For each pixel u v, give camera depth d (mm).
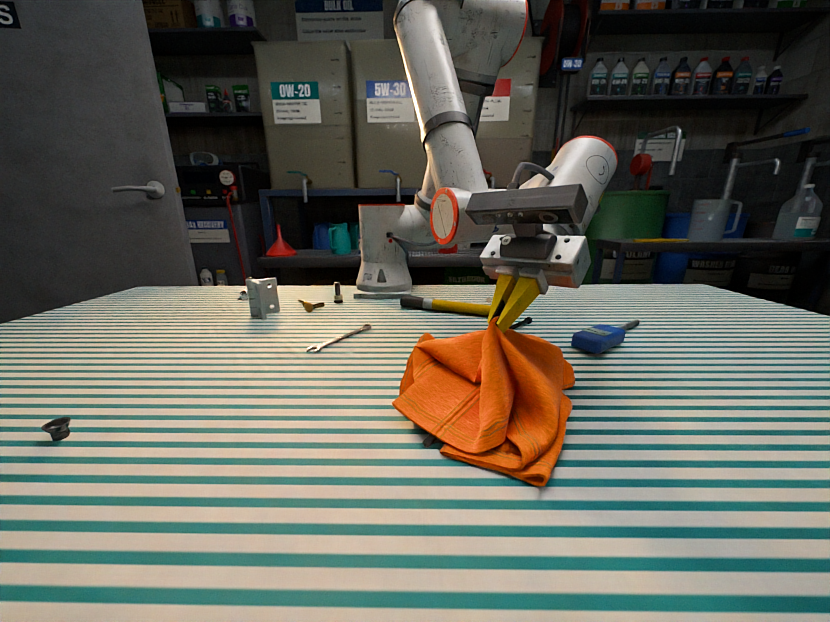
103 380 434
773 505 243
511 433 305
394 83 1778
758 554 208
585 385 412
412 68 519
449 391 360
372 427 335
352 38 2285
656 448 302
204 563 206
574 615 178
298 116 1831
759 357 485
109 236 1322
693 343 537
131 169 1260
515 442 282
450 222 459
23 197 1255
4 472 280
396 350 520
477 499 250
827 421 338
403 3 527
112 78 1173
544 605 183
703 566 202
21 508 245
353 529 228
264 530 227
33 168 1230
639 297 822
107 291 1382
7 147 1204
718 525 228
